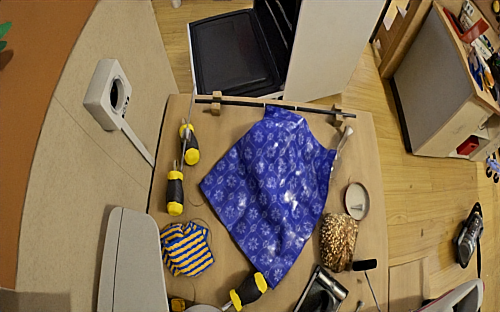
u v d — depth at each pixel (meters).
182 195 0.457
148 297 0.236
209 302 0.404
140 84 0.428
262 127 0.484
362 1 0.865
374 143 0.534
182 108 0.572
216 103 0.542
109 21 0.283
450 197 1.223
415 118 1.263
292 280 0.420
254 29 1.528
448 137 1.011
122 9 0.316
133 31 0.369
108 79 0.258
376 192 0.484
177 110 0.570
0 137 0.085
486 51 0.679
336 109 0.541
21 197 0.112
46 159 0.173
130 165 0.404
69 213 0.216
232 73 1.338
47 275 0.155
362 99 1.561
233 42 1.440
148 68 0.460
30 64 0.117
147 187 0.490
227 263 0.435
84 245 0.244
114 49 0.312
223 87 1.297
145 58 0.439
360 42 1.124
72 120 0.223
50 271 0.162
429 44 1.021
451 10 0.844
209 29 1.494
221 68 1.353
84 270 0.236
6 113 0.091
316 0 0.828
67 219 0.210
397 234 1.169
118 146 0.355
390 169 1.344
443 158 1.364
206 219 0.469
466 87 0.683
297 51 1.071
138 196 0.442
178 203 0.443
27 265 0.122
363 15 0.945
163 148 0.530
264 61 1.375
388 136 1.442
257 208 0.473
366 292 0.396
